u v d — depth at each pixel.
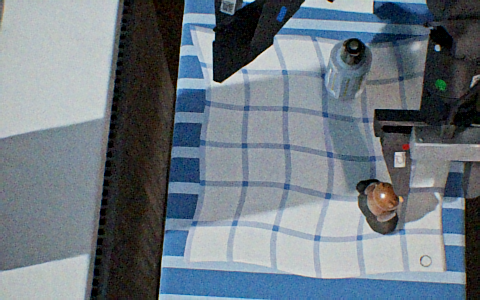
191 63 1.094
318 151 1.056
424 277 1.009
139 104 1.387
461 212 1.034
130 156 1.355
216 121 1.069
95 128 1.100
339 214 1.032
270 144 1.060
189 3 1.121
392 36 1.102
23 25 1.144
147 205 1.552
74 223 1.062
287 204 1.037
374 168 1.049
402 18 1.110
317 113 1.071
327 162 1.052
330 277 1.009
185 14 1.118
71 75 1.122
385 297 1.002
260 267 1.014
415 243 1.020
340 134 1.063
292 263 1.015
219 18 0.875
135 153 1.372
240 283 1.009
